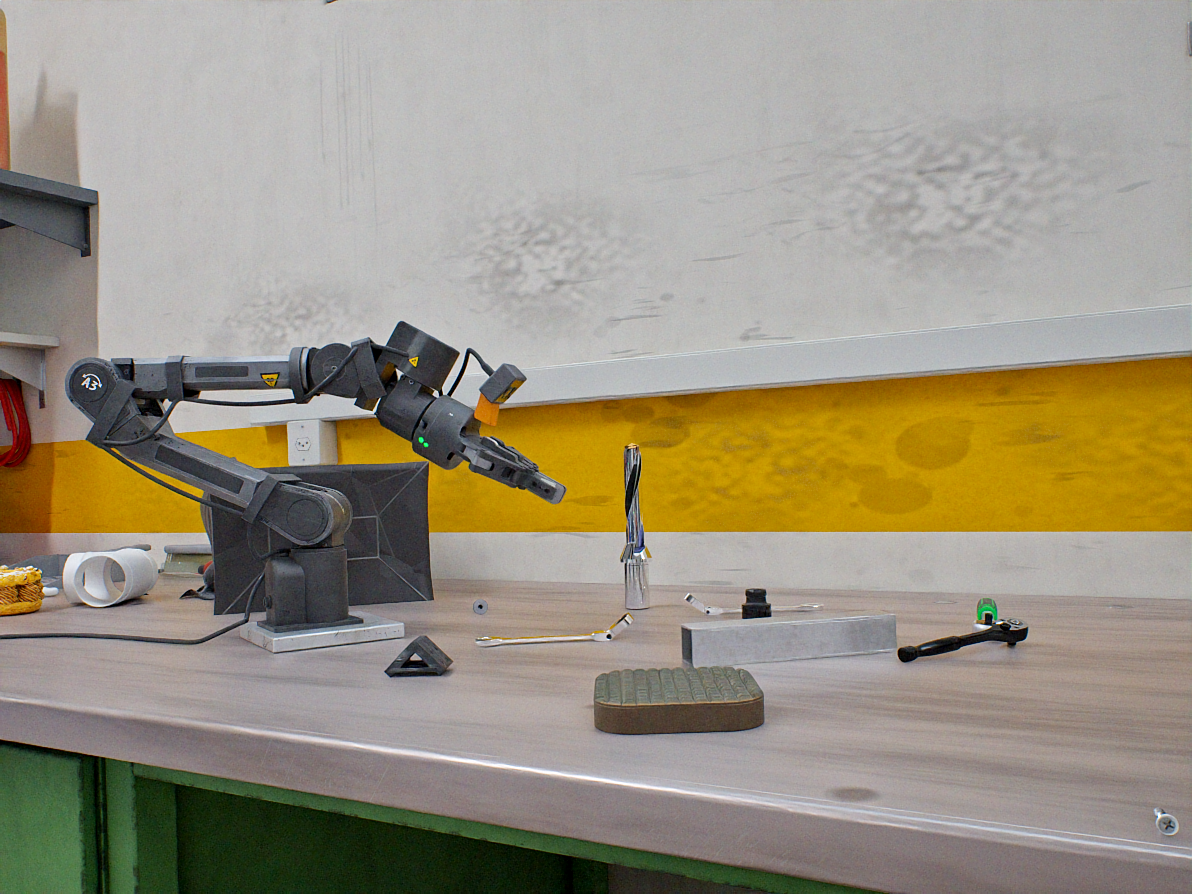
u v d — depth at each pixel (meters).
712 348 1.577
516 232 1.756
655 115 1.622
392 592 1.509
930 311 1.413
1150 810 0.525
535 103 1.735
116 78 2.292
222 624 1.342
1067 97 1.325
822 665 0.928
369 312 1.924
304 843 1.141
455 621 1.292
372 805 0.772
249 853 1.076
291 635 1.113
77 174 2.365
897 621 1.163
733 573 1.562
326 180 1.976
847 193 1.470
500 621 1.277
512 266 1.761
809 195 1.498
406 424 1.167
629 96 1.645
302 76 2.005
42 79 2.430
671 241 1.610
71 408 2.384
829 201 1.483
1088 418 1.316
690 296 1.594
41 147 2.434
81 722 0.868
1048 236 1.338
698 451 1.590
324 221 1.980
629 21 1.644
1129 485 1.293
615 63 1.657
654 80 1.622
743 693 0.724
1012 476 1.362
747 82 1.544
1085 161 1.315
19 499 2.491
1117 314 1.263
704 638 0.940
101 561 1.669
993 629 0.975
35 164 2.446
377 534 1.504
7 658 1.133
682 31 1.597
